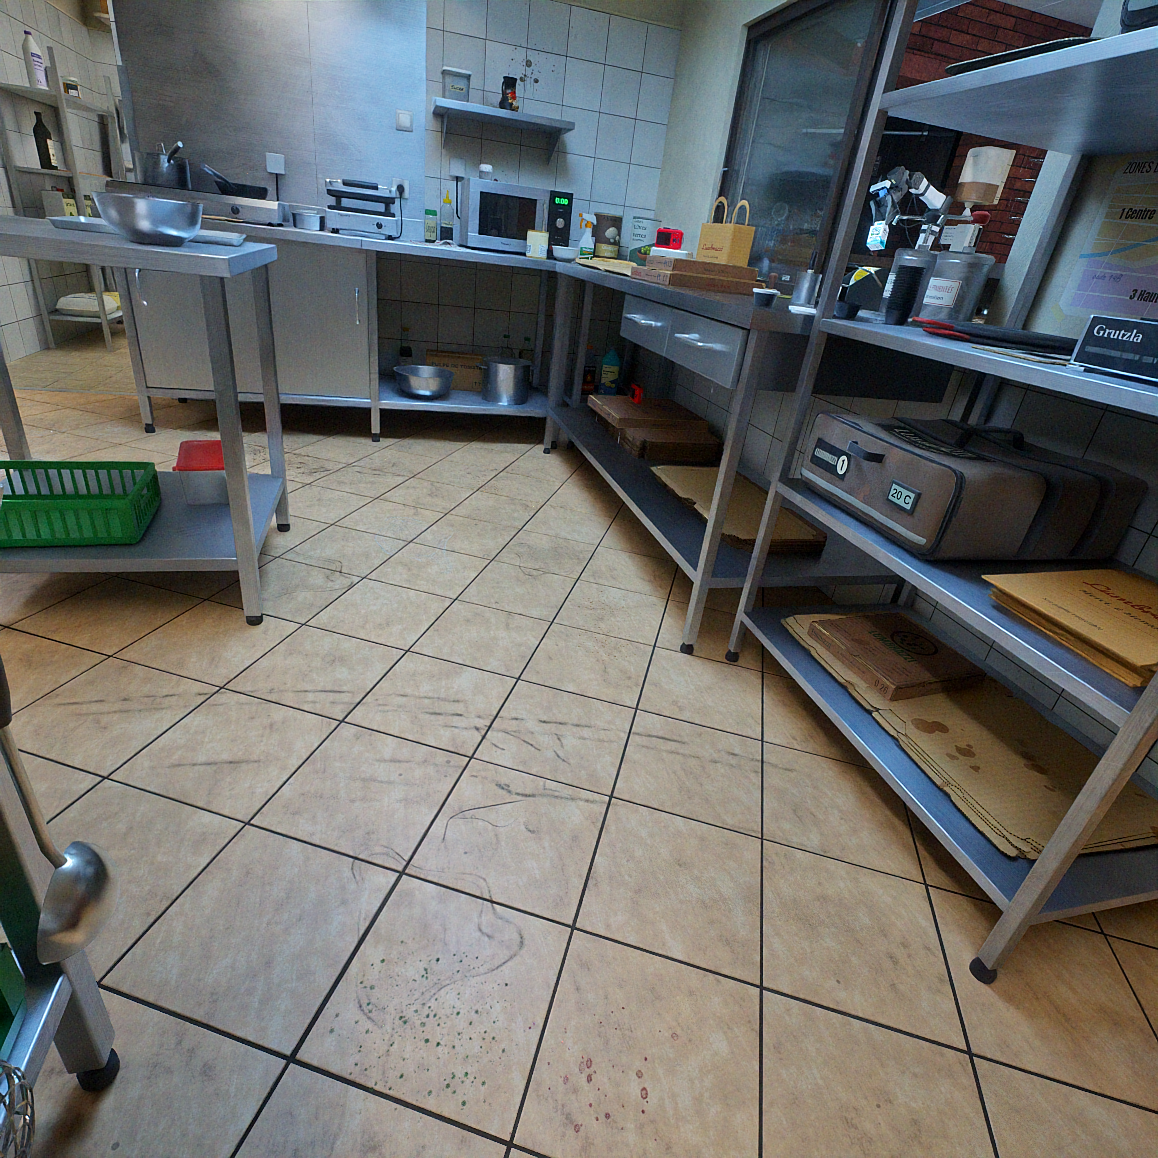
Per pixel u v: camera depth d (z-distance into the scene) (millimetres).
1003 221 4112
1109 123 1140
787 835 1292
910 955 1090
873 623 1659
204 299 1354
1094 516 1249
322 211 3279
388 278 3506
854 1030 970
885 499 1288
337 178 3244
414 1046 884
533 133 3360
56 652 1531
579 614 1971
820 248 2360
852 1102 885
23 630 1592
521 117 3084
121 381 3723
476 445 3404
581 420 3136
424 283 3560
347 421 3526
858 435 1367
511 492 2841
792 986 1019
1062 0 3408
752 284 2067
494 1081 858
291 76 3019
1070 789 1236
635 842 1234
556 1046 905
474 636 1798
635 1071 888
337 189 2899
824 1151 831
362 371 3110
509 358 3408
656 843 1237
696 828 1281
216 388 1437
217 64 2936
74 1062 764
